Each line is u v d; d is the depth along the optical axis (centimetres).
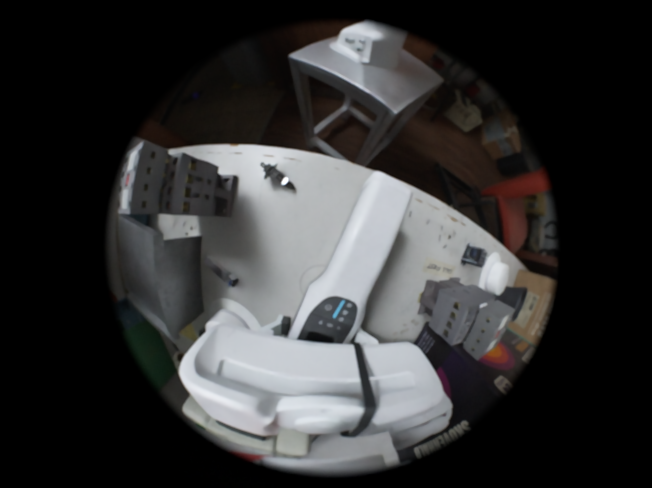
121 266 8.2
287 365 7.5
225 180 14.1
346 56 18.2
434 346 15.7
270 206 15.7
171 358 19.8
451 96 56.8
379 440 19.7
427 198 16.4
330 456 14.1
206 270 16.5
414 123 78.1
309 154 14.9
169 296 10.2
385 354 9.7
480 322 8.6
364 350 10.2
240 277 16.9
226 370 5.6
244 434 6.0
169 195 6.8
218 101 64.1
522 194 30.5
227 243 16.1
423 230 17.1
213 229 15.6
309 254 16.8
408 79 20.0
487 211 92.9
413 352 9.8
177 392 14.5
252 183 15.1
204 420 5.4
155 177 5.0
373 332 19.3
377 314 18.7
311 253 16.8
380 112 25.3
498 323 6.6
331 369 7.9
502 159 73.8
